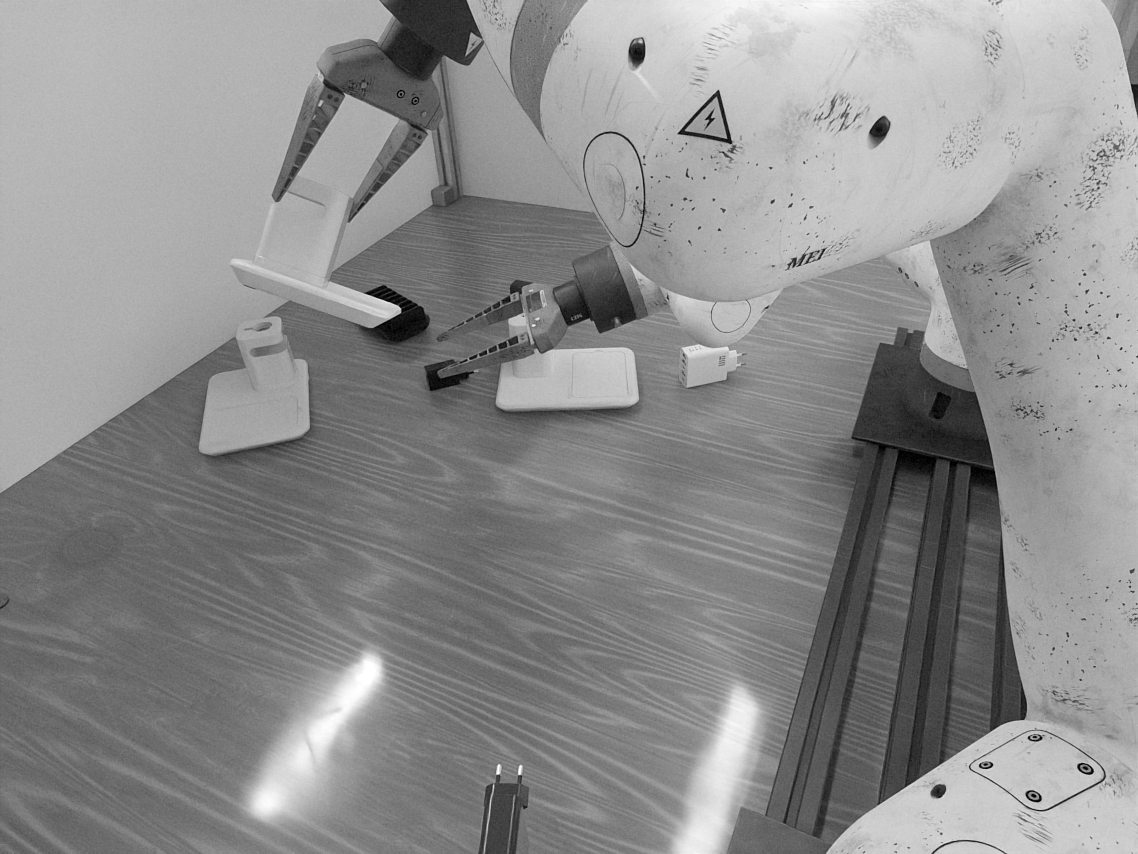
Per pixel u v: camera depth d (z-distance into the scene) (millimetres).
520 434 1136
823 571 902
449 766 737
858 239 337
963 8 334
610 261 944
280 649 854
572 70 337
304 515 1023
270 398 1205
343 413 1201
